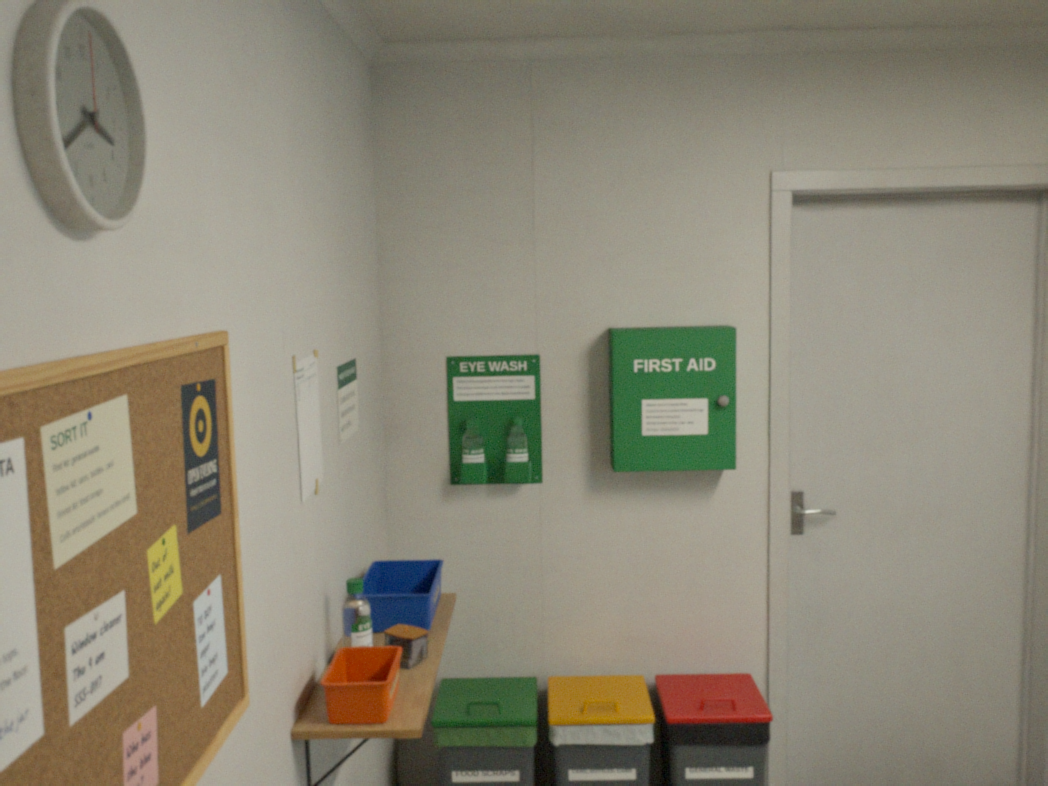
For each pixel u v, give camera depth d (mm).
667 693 3103
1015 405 3336
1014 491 3370
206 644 1460
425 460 3226
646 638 3285
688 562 3253
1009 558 3398
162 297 1353
